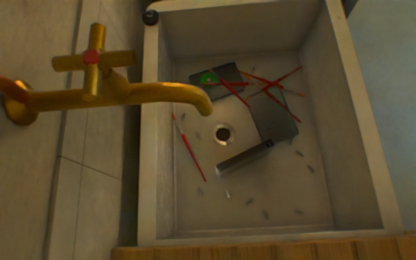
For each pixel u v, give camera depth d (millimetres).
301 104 743
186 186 694
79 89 246
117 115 502
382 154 477
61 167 308
